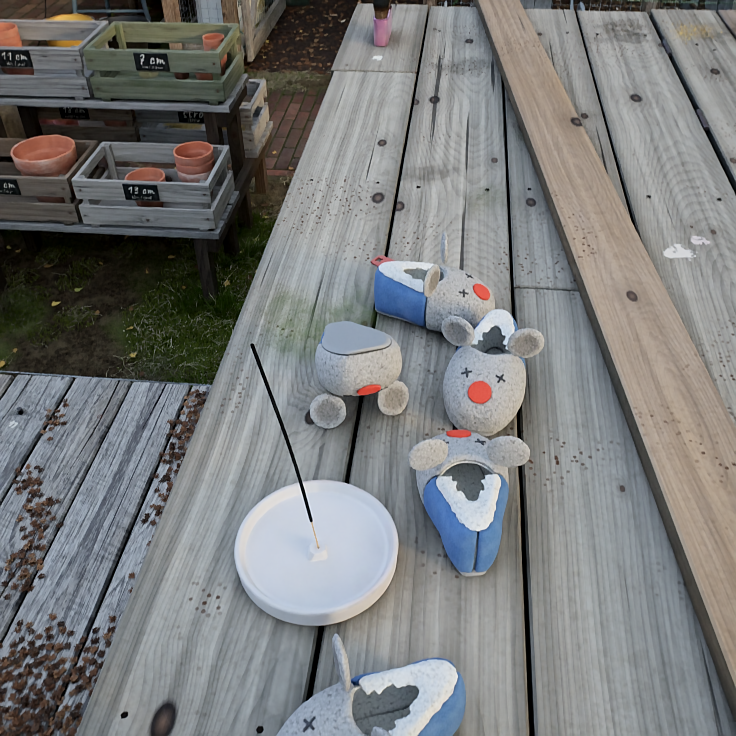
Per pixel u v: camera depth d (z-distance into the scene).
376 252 1.015
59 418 1.317
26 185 2.507
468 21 1.703
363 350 0.695
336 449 0.755
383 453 0.751
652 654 0.593
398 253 1.014
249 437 0.769
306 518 0.680
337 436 0.768
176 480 0.729
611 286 0.909
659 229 1.051
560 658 0.592
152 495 1.188
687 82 1.427
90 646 1.000
